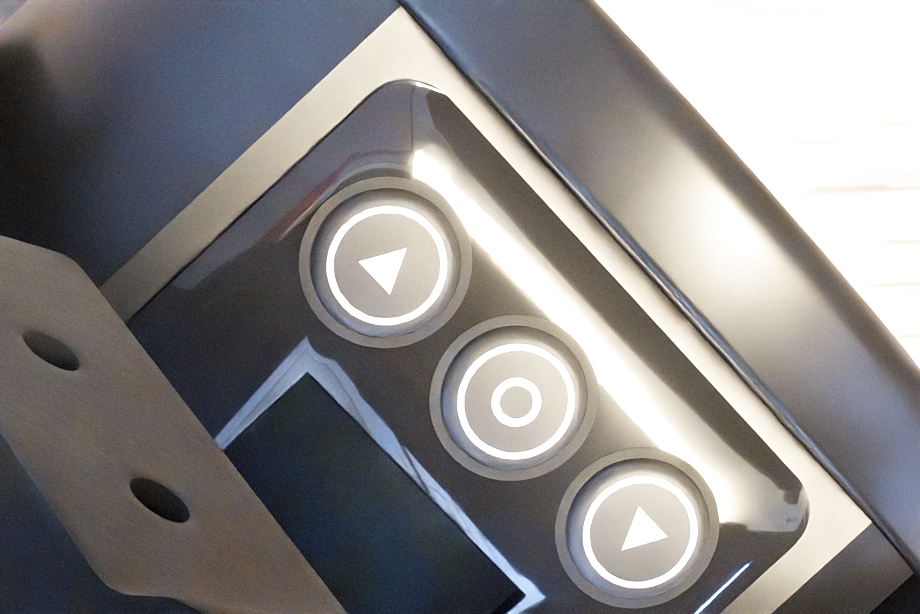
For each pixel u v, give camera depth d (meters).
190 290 0.127
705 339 0.132
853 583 0.140
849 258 0.234
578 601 0.134
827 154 0.231
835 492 0.135
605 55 0.121
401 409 0.130
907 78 0.231
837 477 0.130
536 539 0.132
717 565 0.134
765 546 0.134
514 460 0.130
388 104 0.126
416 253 0.127
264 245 0.127
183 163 0.127
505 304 0.129
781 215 0.123
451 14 0.123
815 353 0.125
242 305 0.127
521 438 0.130
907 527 0.135
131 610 0.071
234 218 0.127
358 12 0.127
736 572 0.134
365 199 0.126
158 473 0.082
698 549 0.133
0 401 0.079
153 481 0.081
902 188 0.233
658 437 0.132
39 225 0.130
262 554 0.081
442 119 0.127
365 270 0.127
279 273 0.127
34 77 0.137
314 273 0.127
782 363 0.125
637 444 0.132
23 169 0.132
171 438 0.085
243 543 0.081
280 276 0.127
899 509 0.133
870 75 0.230
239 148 0.127
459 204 0.128
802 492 0.134
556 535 0.133
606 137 0.121
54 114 0.133
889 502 0.132
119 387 0.086
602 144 0.121
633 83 0.121
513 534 0.132
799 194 0.232
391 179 0.127
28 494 0.075
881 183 0.233
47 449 0.078
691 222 0.122
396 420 0.130
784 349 0.124
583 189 0.121
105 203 0.128
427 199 0.128
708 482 0.133
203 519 0.081
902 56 0.230
